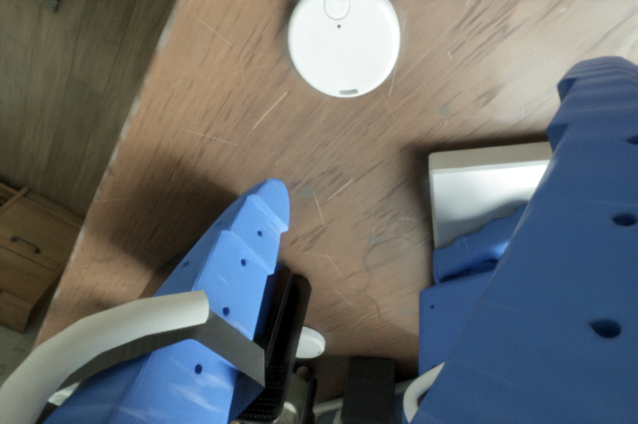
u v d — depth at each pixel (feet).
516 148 0.502
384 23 0.414
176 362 0.186
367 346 0.981
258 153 0.604
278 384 0.649
